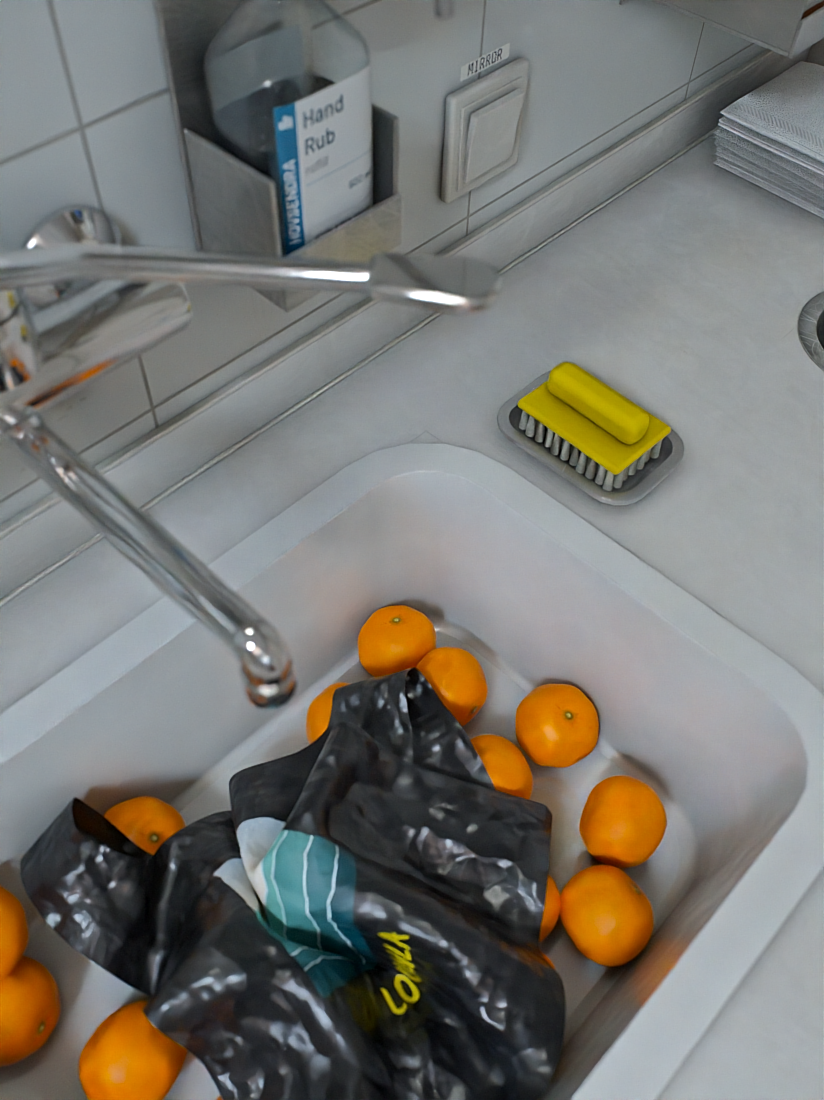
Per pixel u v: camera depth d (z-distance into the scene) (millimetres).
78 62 467
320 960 554
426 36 626
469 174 721
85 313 474
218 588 429
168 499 684
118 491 468
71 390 481
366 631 736
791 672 607
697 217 903
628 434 672
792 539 678
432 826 618
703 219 901
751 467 718
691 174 945
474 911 590
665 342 798
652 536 676
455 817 624
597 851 649
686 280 847
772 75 1018
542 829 634
